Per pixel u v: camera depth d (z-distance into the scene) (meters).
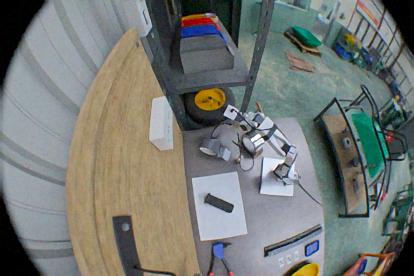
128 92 0.204
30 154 0.057
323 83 2.030
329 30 2.293
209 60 0.549
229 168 0.628
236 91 1.887
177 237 0.321
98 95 0.125
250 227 0.519
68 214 0.062
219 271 0.434
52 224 0.065
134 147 0.214
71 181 0.075
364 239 0.802
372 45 1.806
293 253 0.440
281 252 0.447
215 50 0.502
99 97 0.127
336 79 2.134
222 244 0.481
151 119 0.300
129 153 0.195
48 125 0.099
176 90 0.560
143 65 0.267
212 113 0.931
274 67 2.132
